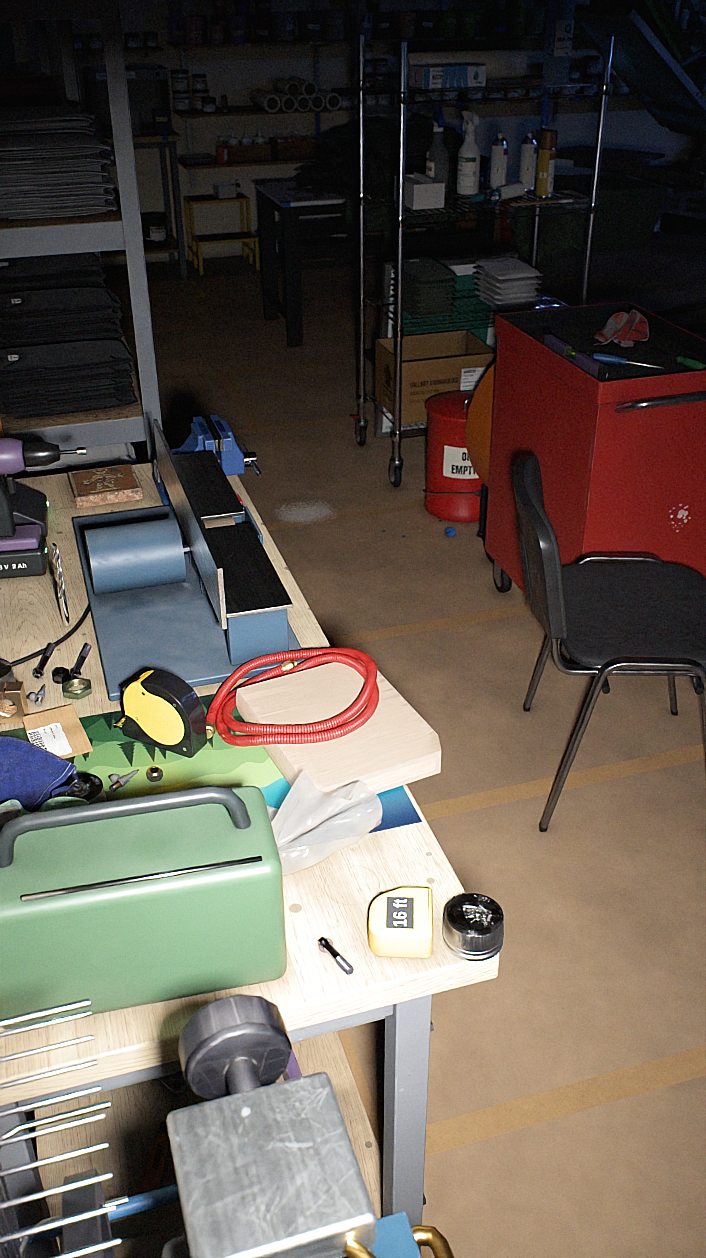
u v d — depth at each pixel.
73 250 2.247
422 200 4.006
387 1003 1.184
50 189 2.252
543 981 2.296
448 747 2.981
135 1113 1.767
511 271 4.281
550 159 4.129
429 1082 2.092
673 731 3.034
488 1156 1.961
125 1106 1.778
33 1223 1.266
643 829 2.694
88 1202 0.797
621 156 6.018
